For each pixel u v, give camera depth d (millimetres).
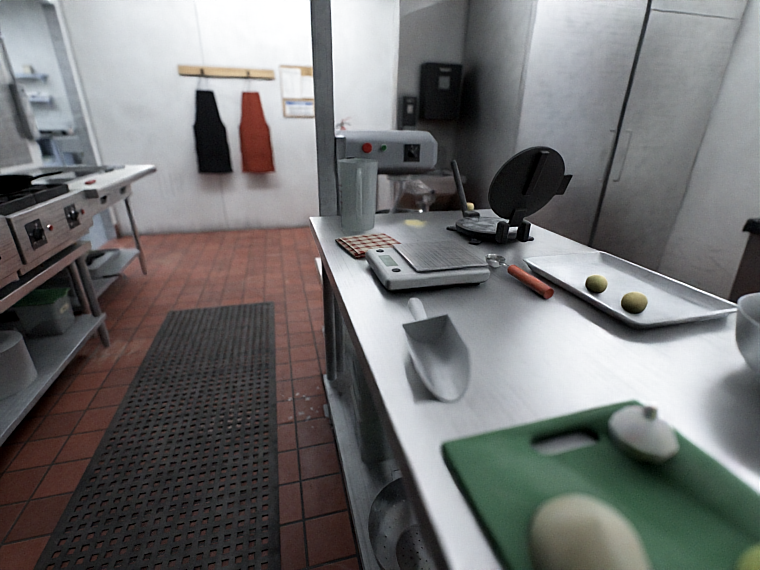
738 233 2424
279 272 3262
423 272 751
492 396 473
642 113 2330
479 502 326
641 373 523
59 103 6314
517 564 280
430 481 360
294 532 1211
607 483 345
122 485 1348
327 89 1193
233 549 1155
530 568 278
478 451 376
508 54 2183
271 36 3815
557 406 459
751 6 2258
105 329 2128
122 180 2275
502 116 2292
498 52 2275
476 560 295
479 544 307
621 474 355
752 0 2251
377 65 4172
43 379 1579
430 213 1415
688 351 577
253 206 4406
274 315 2543
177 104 3830
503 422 433
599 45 2091
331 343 1475
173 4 3521
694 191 2658
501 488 339
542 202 1011
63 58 3391
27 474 1387
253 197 4368
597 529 262
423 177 2558
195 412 1688
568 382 502
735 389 495
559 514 282
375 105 4327
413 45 2570
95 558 1129
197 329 2360
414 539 960
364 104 4292
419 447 397
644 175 2517
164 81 3729
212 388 1840
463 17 2583
